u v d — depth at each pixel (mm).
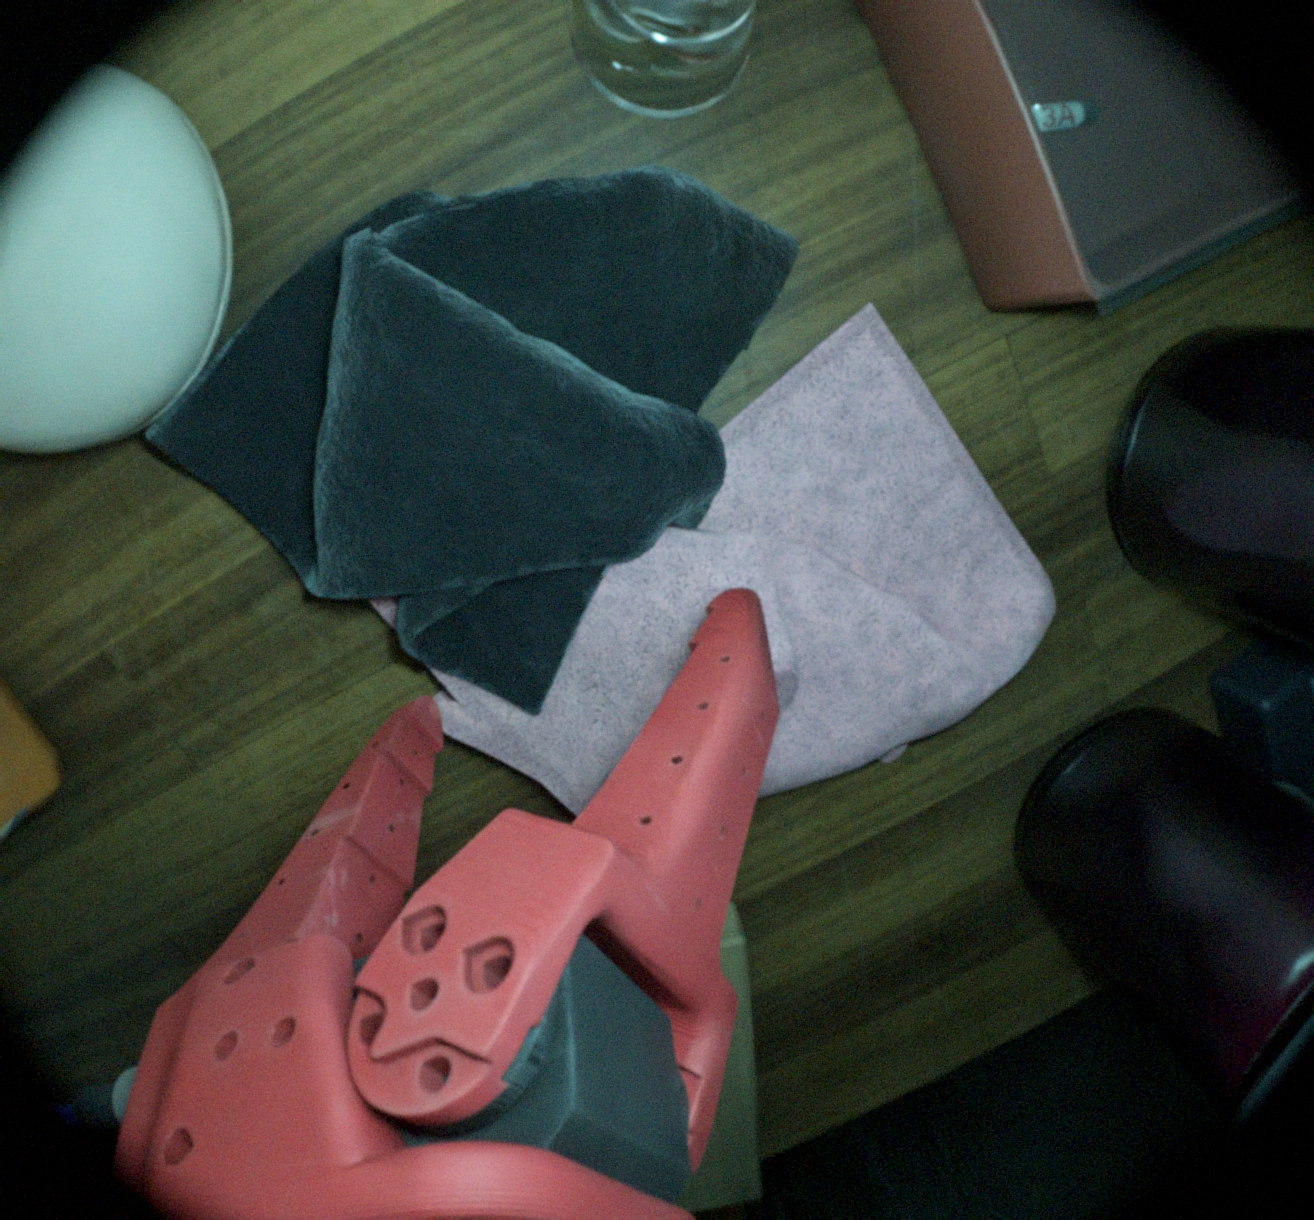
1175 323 171
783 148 148
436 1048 56
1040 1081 1319
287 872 105
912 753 204
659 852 78
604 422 139
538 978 58
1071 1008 1419
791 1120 254
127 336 114
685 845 81
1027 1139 1231
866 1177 1061
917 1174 1236
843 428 168
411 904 69
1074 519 186
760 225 147
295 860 106
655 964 76
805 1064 244
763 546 162
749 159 148
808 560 169
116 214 104
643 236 137
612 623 164
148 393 126
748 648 104
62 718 169
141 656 167
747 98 144
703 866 84
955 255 160
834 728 182
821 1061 244
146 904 190
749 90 143
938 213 156
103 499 153
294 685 174
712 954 85
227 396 140
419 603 147
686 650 161
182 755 176
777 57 142
